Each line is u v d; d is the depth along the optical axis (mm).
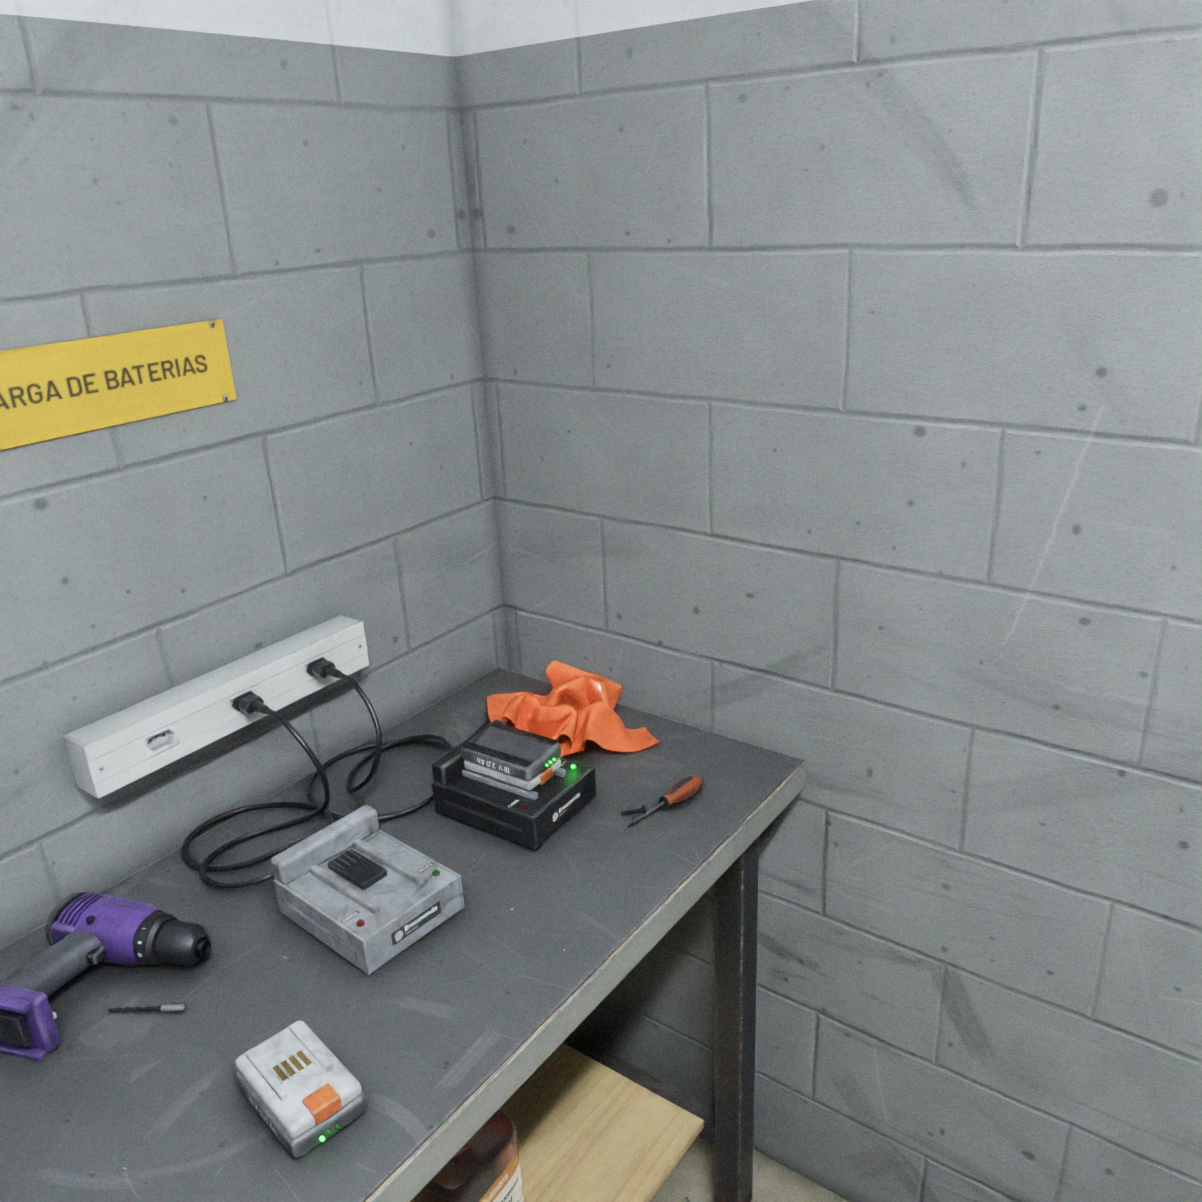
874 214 1180
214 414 1255
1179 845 1210
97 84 1067
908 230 1163
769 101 1209
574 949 1104
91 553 1161
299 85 1263
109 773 1177
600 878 1217
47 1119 920
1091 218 1048
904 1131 1629
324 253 1342
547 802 1286
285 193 1277
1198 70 953
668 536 1517
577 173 1402
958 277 1147
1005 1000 1431
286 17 1230
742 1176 1709
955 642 1297
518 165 1456
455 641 1699
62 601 1144
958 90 1083
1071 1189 1470
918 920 1475
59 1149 889
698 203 1308
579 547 1631
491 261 1545
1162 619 1137
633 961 1131
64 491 1122
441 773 1323
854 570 1350
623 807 1355
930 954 1483
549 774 1318
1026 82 1042
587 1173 1619
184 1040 1004
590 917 1152
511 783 1304
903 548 1297
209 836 1333
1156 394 1066
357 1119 908
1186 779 1179
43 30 1014
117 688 1218
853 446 1292
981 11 1045
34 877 1176
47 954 1056
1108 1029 1348
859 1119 1681
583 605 1668
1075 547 1169
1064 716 1243
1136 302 1049
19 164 1021
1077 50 1006
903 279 1185
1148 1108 1350
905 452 1254
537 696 1508
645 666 1631
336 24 1289
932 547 1273
